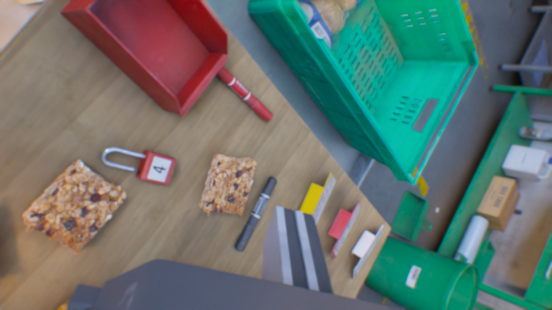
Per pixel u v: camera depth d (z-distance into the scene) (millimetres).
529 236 3050
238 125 685
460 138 3042
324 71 821
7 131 474
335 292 962
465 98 2969
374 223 1015
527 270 2939
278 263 146
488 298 2973
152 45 560
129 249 601
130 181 581
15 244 502
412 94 1201
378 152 1009
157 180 585
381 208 2536
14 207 494
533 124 3496
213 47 596
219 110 655
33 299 528
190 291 104
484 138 3315
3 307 507
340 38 1063
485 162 2867
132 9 534
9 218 493
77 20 472
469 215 2857
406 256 2368
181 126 616
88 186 527
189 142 630
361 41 1119
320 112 1091
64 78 502
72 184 515
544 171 3243
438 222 3073
